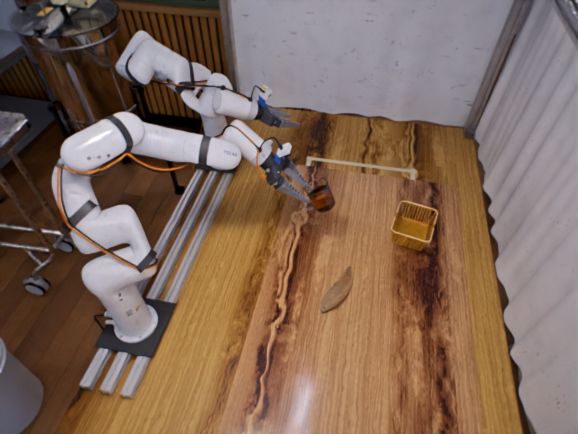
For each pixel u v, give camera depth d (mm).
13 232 2494
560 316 997
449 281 1380
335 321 1279
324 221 1563
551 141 1179
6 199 2683
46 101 3043
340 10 1695
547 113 1239
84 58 1873
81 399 1126
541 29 1384
